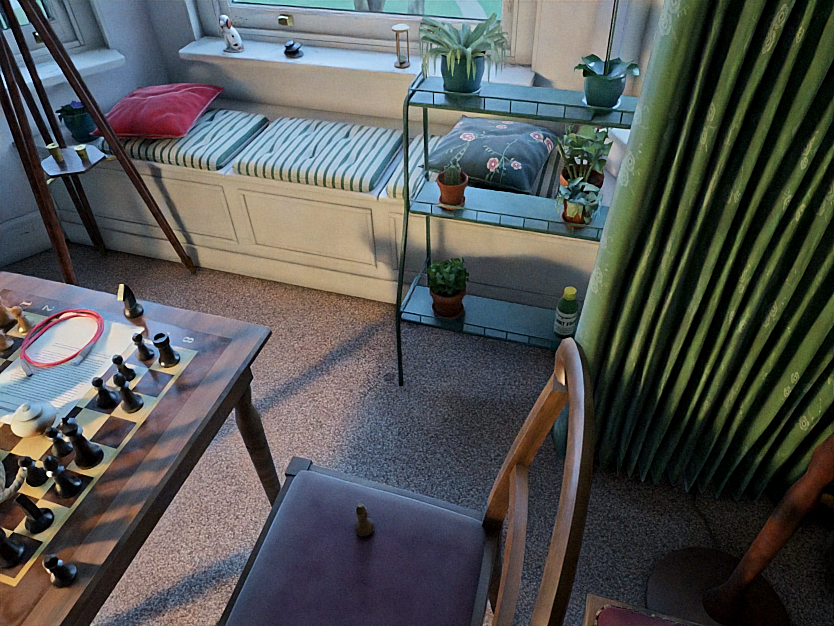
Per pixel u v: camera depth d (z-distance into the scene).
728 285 1.206
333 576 1.026
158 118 2.028
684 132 1.004
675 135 1.053
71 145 2.194
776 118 0.972
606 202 1.824
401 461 1.711
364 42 2.181
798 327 1.238
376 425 1.803
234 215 2.149
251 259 2.255
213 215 2.180
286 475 1.199
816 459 0.966
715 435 1.436
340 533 1.081
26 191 2.348
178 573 1.500
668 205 1.111
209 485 1.675
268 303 2.209
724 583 1.315
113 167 2.173
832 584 1.432
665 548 1.507
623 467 1.675
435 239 1.948
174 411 0.960
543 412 0.846
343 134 2.092
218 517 1.605
